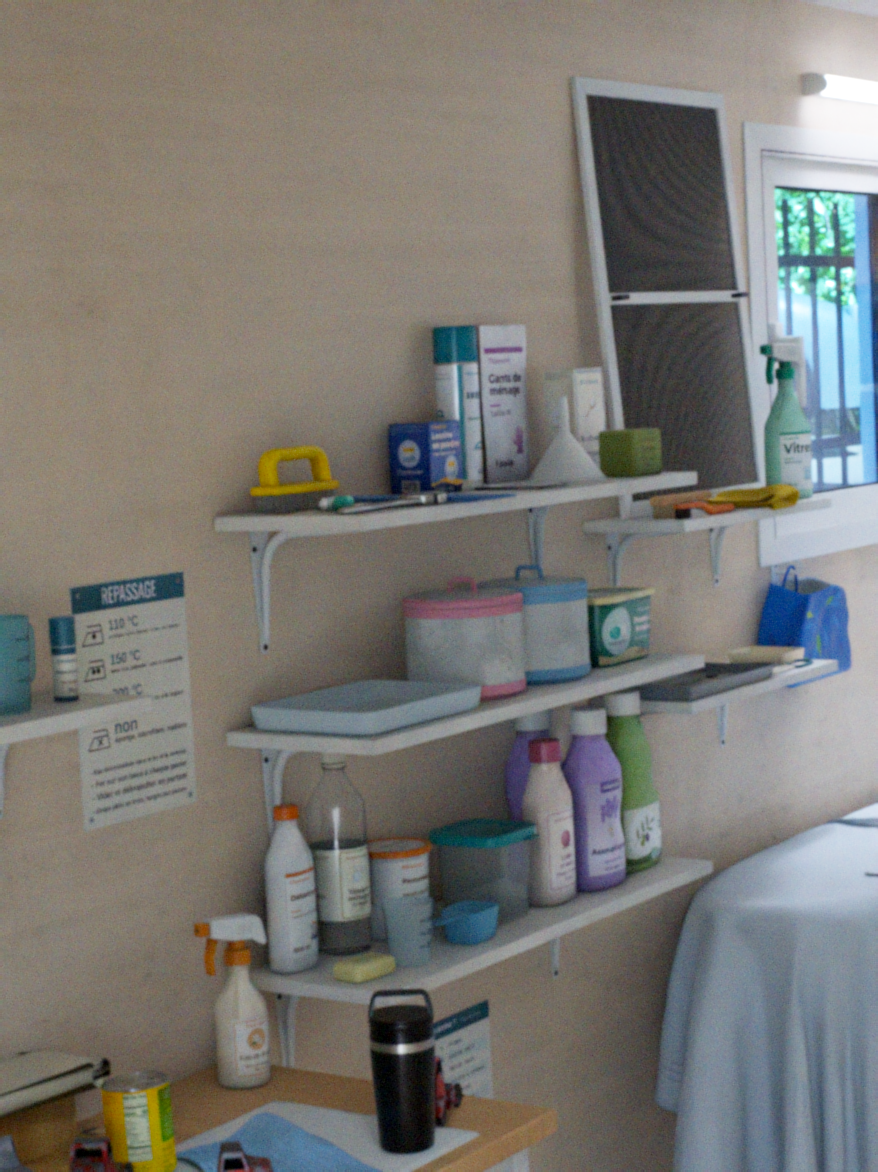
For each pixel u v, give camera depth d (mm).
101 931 2971
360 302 3396
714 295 4170
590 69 3899
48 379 2886
